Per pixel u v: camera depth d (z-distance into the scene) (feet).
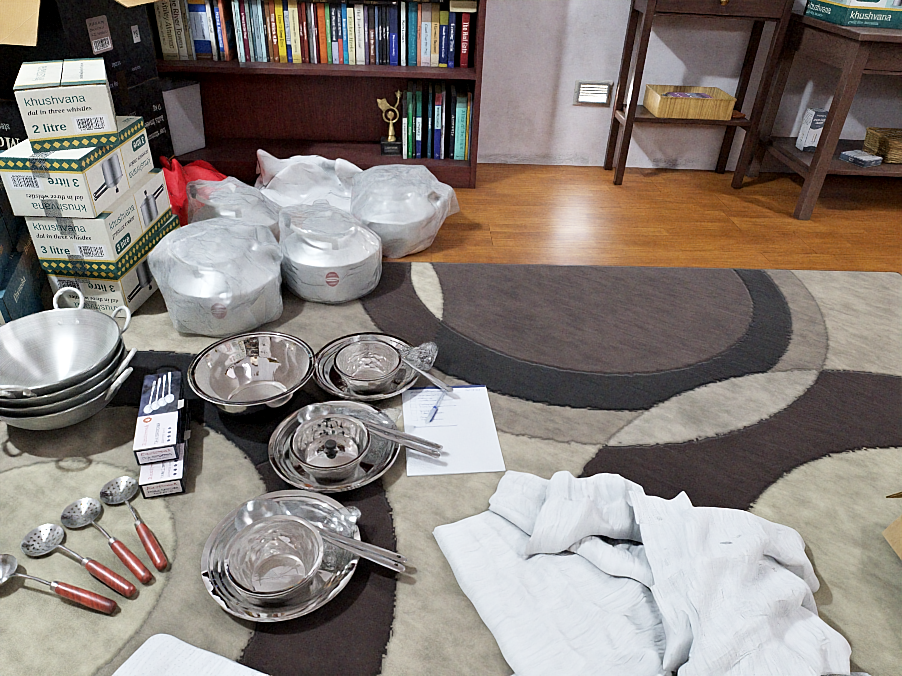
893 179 10.199
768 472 4.587
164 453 4.222
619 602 3.488
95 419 4.773
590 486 4.105
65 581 3.634
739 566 3.301
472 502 4.258
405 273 6.848
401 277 6.772
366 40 8.254
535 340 5.884
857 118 9.770
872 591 3.782
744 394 5.334
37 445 4.522
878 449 4.828
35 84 4.949
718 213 8.663
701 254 7.582
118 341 4.586
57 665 3.230
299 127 9.508
